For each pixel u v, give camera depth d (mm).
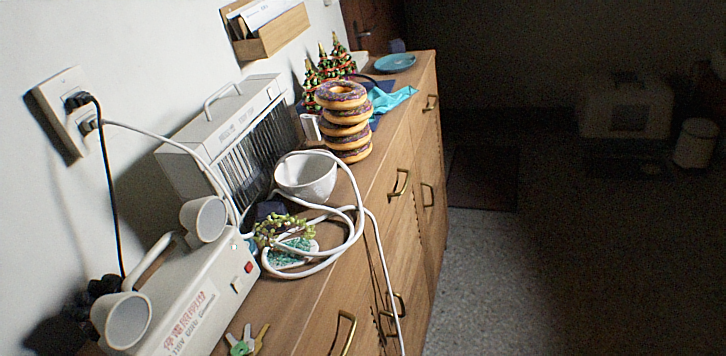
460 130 2697
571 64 2317
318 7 1288
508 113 2656
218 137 624
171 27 731
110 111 621
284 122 834
